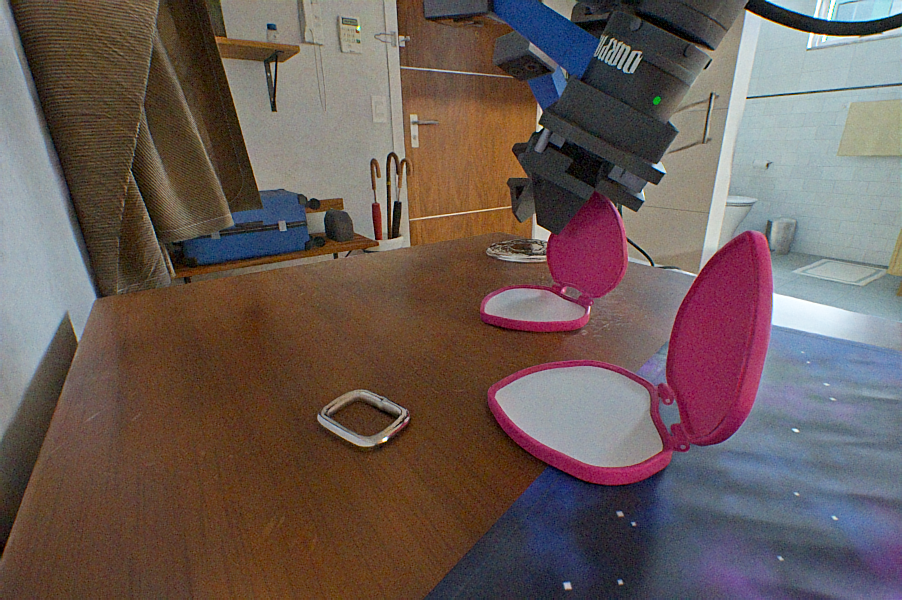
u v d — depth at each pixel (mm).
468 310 278
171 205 508
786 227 3463
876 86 3018
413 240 2484
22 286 234
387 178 2005
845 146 3163
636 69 215
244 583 106
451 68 2331
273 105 1874
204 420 171
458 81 2376
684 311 173
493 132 2604
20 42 375
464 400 180
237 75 1783
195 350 231
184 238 527
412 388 190
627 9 230
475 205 2674
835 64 3176
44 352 242
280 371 207
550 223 279
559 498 127
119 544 118
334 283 339
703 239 2305
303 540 118
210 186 542
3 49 315
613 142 221
